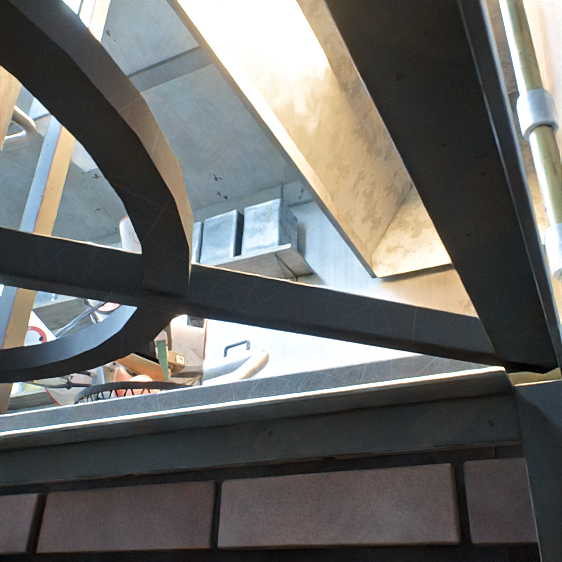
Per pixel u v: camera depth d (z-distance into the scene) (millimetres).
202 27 1911
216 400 622
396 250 3143
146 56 2989
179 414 453
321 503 539
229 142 3615
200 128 3530
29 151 3683
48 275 274
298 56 2317
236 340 3412
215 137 3589
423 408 405
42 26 161
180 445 478
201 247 3557
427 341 326
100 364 374
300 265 3301
